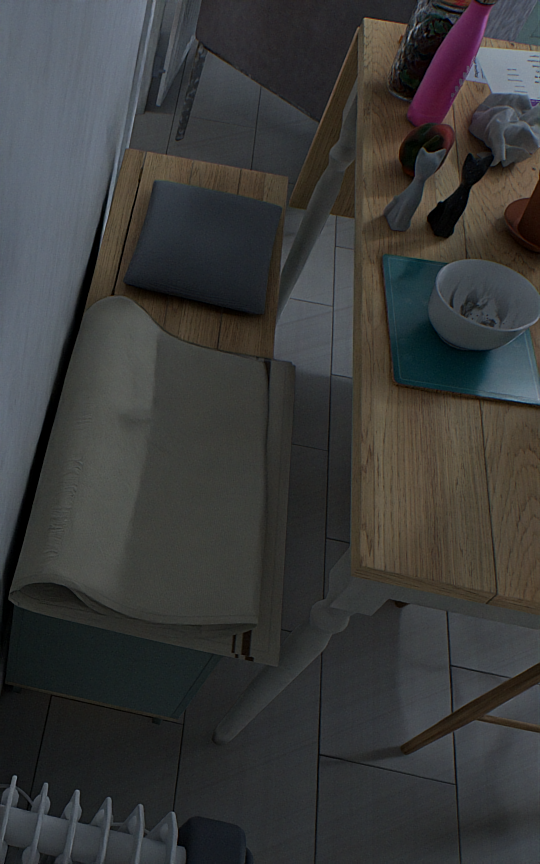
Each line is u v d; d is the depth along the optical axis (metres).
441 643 1.730
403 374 1.036
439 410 1.017
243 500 1.225
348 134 1.600
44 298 0.898
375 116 1.336
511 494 0.956
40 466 1.530
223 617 1.101
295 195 1.816
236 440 1.327
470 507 0.944
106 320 1.371
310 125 2.667
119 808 1.520
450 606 1.016
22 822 0.891
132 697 1.488
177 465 1.279
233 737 1.541
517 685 1.334
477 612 1.015
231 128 2.635
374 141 1.300
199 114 2.667
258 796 1.545
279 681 1.272
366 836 1.517
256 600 1.100
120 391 1.287
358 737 1.615
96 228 1.646
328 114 1.654
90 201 1.293
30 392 0.981
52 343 1.157
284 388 1.411
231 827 0.895
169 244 1.522
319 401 2.061
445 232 1.179
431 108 1.289
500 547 0.917
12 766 1.550
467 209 1.224
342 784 1.565
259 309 1.482
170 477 1.265
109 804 0.896
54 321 1.106
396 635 1.734
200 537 1.196
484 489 0.958
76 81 0.750
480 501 0.949
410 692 1.669
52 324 1.084
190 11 2.599
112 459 1.222
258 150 2.584
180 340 1.447
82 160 0.991
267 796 1.546
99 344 1.340
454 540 0.919
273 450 1.340
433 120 1.304
